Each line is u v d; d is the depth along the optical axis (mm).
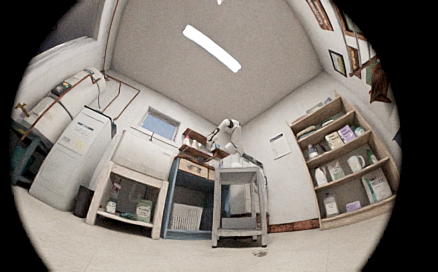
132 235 685
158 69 1922
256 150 2396
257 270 299
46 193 398
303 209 1207
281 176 1714
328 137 1048
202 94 2398
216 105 2616
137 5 878
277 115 2215
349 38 393
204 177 1379
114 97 1641
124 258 286
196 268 340
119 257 279
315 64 1386
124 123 1611
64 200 488
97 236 389
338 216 647
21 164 267
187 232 980
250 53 1572
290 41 1219
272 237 1017
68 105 741
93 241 311
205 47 1539
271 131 2227
